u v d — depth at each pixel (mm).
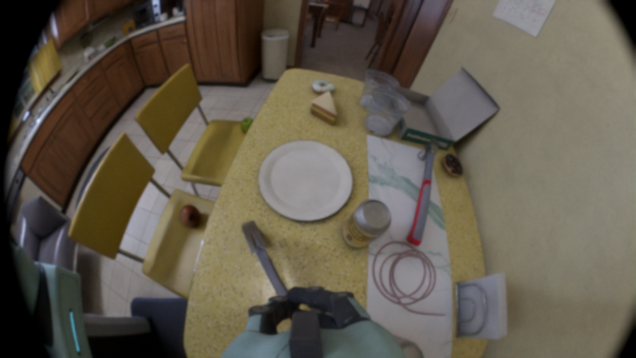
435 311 338
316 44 2877
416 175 538
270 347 67
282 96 612
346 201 445
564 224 205
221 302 275
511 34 315
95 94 692
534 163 317
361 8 3972
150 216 910
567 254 177
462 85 592
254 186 416
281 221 389
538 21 179
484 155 522
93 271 504
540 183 294
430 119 741
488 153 503
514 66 347
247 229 266
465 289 349
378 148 562
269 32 1432
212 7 911
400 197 483
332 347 68
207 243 326
